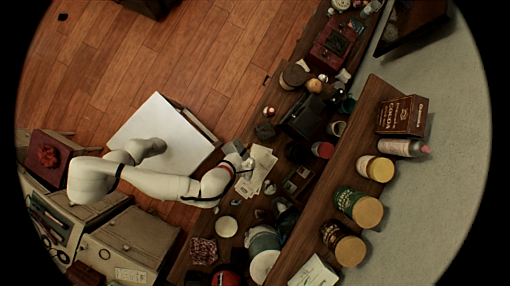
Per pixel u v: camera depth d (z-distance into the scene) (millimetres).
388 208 607
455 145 482
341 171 654
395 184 628
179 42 1870
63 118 1769
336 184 652
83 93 1790
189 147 1173
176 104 1494
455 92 548
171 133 1167
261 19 1934
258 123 1049
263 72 1926
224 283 896
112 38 1820
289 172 1047
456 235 367
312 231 644
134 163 769
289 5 1958
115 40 1822
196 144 1177
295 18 1960
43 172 1313
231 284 898
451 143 498
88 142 1787
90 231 1194
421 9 707
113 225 1304
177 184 527
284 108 1061
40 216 1030
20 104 1722
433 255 398
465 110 490
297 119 847
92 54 1802
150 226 1529
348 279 599
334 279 567
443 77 621
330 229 591
